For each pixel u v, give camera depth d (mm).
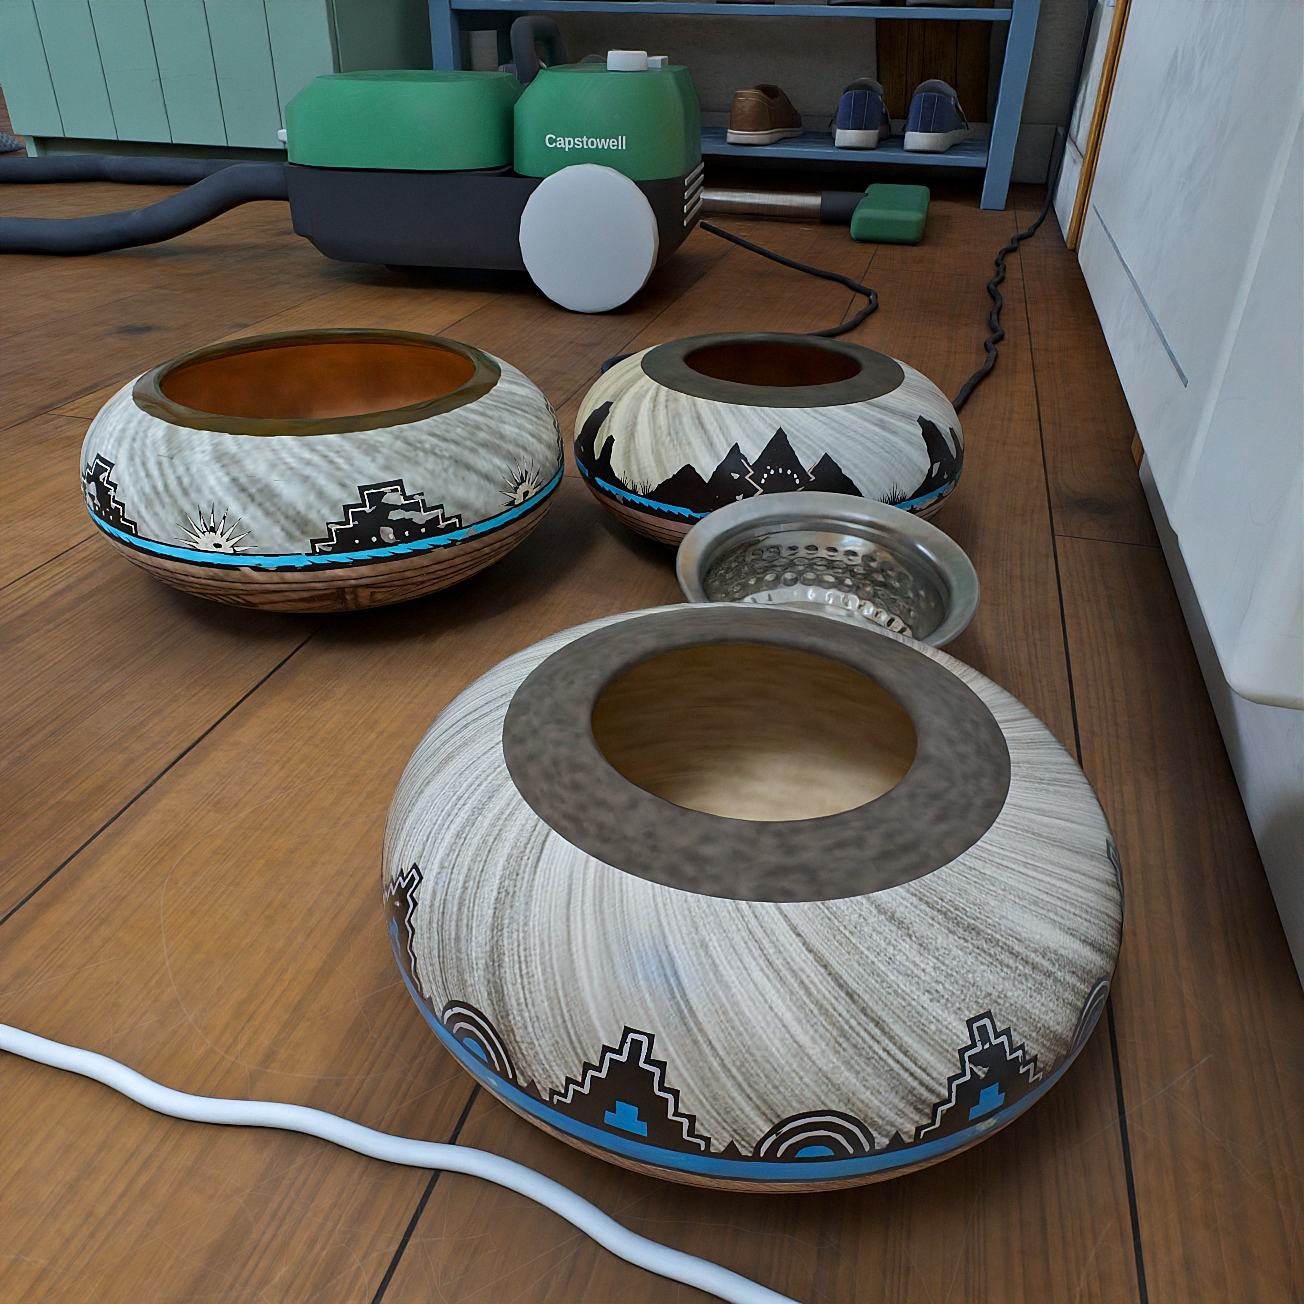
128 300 1048
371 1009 319
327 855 375
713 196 1481
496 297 1083
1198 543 266
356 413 638
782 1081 215
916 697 291
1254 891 367
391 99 997
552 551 585
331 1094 294
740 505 487
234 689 464
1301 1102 296
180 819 390
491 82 1044
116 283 1108
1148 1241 262
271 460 441
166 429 457
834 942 225
